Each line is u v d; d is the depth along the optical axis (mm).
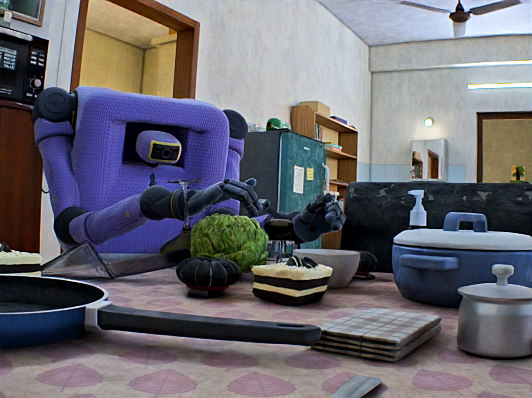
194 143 1335
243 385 301
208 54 3549
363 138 6288
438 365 349
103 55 6243
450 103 6004
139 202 1012
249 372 327
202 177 1344
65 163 1187
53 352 336
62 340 364
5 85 1979
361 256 830
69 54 2509
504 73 5675
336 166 5520
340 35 5617
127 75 6636
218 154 1350
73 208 1161
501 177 9029
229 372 325
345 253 791
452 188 967
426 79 6161
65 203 1155
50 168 1177
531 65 5511
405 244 628
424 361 360
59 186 1161
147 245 1288
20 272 557
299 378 319
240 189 934
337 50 5545
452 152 5980
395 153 6341
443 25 5476
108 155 1205
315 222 997
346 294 679
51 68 2416
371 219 1040
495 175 9086
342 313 544
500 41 5597
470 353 380
